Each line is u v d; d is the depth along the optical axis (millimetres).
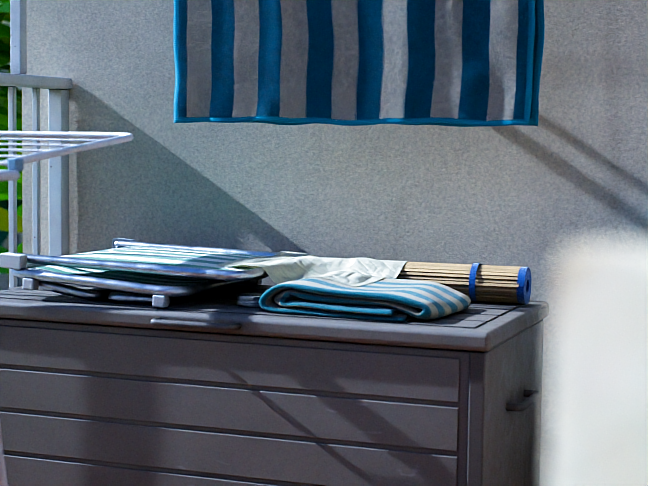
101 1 3527
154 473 2862
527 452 2986
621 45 3067
